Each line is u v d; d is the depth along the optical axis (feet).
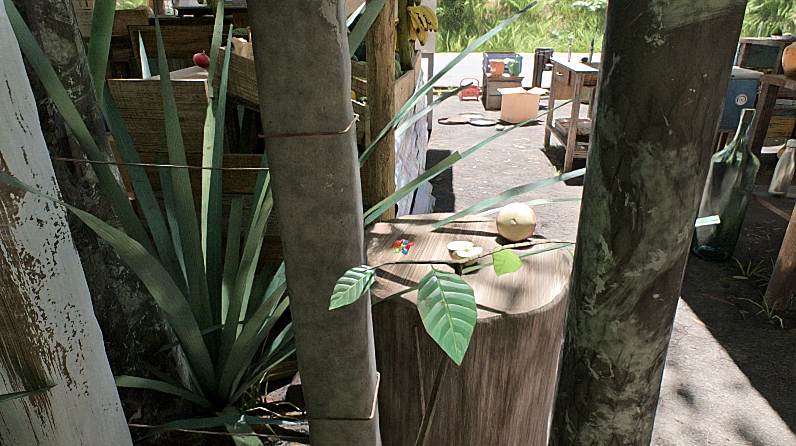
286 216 1.931
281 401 5.278
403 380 3.427
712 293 7.207
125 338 3.386
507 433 3.544
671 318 1.208
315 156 1.826
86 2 9.436
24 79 2.020
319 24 1.648
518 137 15.678
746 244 8.658
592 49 12.293
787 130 13.696
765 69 13.131
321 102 1.746
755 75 11.777
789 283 6.590
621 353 1.204
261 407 4.808
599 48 42.039
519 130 16.543
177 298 3.152
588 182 1.220
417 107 10.695
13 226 1.992
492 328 3.118
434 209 10.204
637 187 1.071
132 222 3.357
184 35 9.430
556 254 3.863
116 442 2.697
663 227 1.086
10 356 2.179
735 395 5.334
